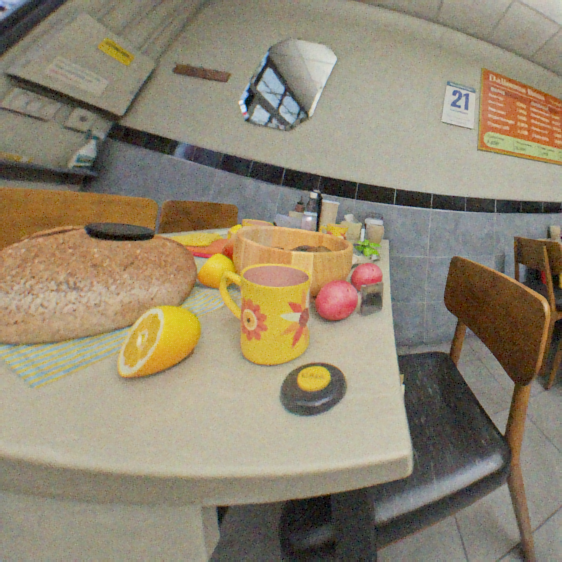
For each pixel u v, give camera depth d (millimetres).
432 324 998
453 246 1243
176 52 577
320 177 1003
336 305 208
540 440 299
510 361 257
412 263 1094
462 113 1593
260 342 90
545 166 1840
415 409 222
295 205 822
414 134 1376
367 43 1406
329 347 149
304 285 154
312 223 606
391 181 1209
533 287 1078
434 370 360
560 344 647
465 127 1580
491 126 1681
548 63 2283
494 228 1414
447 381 324
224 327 95
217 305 115
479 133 1606
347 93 1231
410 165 1298
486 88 1791
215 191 637
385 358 160
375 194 1132
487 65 1914
